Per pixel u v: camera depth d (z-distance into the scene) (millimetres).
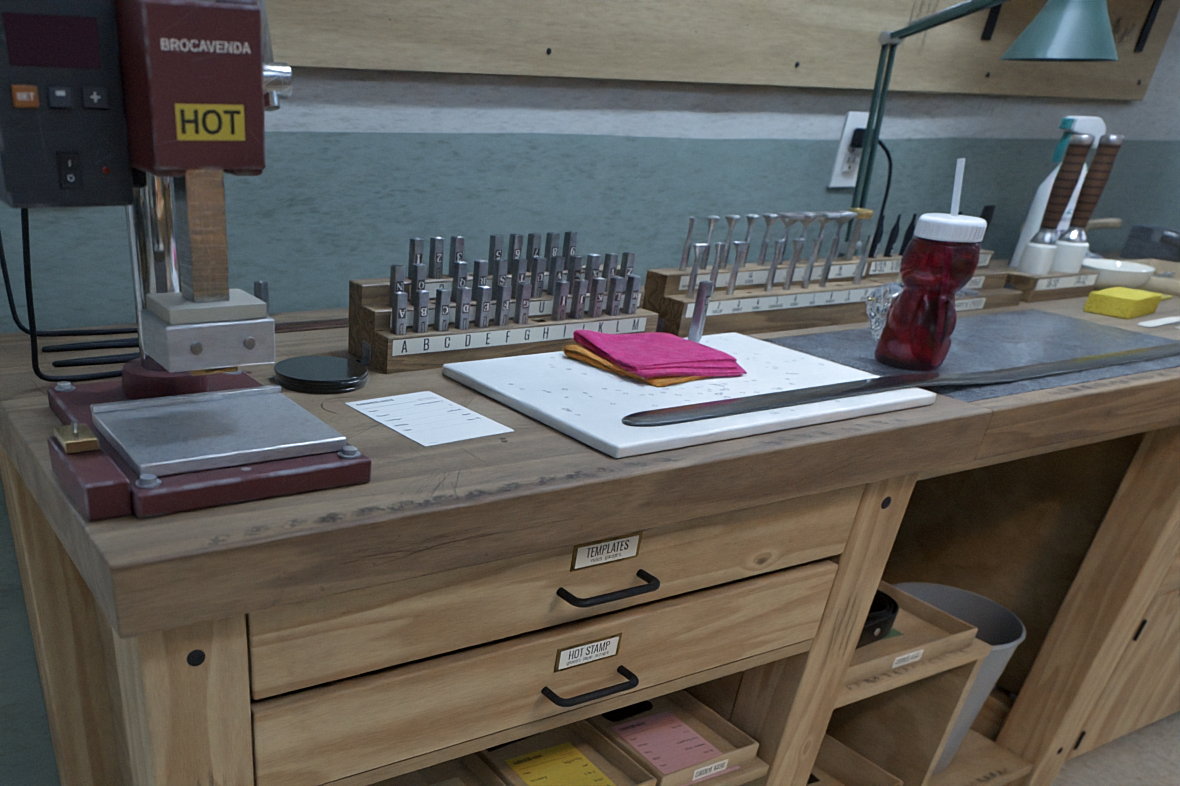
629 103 1439
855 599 1197
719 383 1074
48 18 655
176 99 665
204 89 670
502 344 1154
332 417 961
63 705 1380
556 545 858
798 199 1685
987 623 1722
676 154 1522
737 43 1452
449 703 946
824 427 995
